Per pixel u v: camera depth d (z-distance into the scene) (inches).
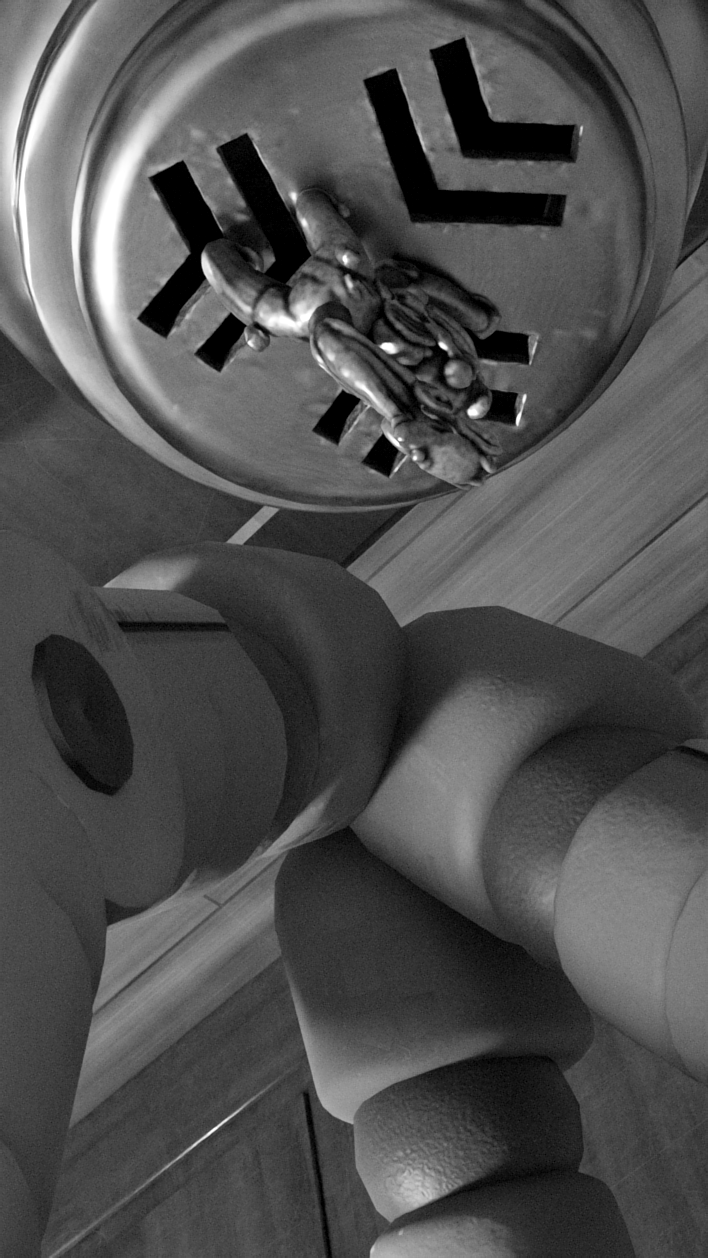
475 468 8.79
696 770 4.81
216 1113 57.05
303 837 5.45
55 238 10.19
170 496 15.55
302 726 5.00
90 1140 64.61
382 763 5.59
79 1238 58.98
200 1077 58.79
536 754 5.26
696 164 11.64
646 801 4.76
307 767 5.02
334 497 10.66
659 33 10.86
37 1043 2.94
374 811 5.73
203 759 4.18
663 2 10.83
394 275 9.55
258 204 12.72
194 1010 63.45
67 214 10.11
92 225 9.60
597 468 52.76
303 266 9.92
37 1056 2.93
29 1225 2.78
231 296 9.30
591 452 52.43
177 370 10.05
